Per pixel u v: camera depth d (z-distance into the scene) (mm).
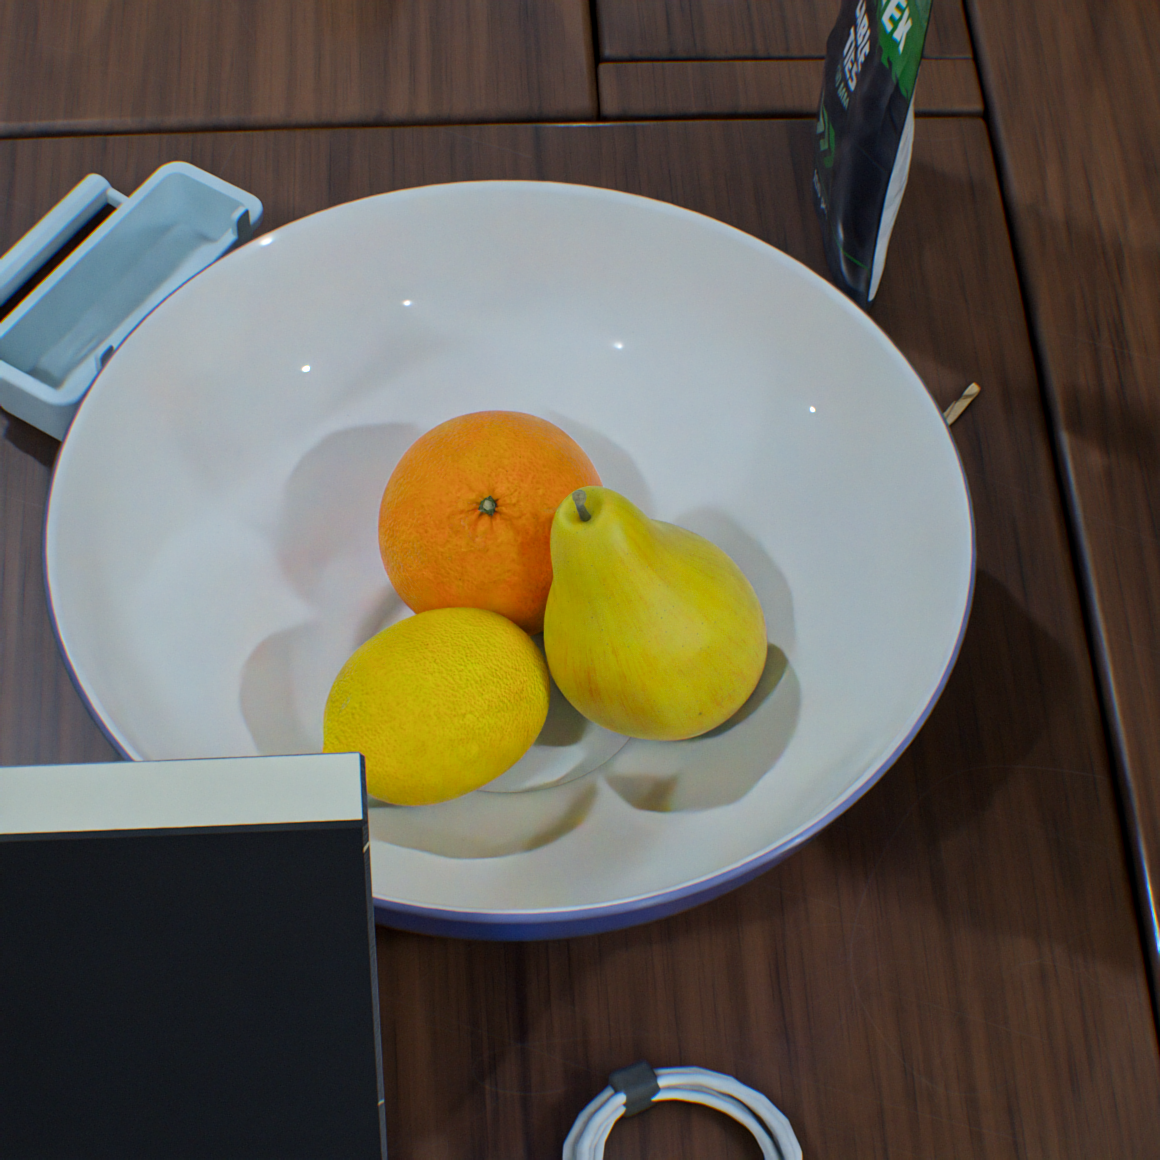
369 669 957
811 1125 942
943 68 1224
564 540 941
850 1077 952
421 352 1064
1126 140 1203
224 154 1185
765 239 1165
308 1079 869
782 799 959
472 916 874
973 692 1041
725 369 1053
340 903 793
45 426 1093
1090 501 1092
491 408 1065
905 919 987
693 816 970
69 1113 877
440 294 1063
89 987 820
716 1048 957
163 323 1010
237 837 765
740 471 1046
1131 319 1145
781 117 1210
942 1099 948
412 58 1220
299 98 1205
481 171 1182
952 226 1171
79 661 925
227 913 794
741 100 1210
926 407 992
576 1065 953
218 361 1033
